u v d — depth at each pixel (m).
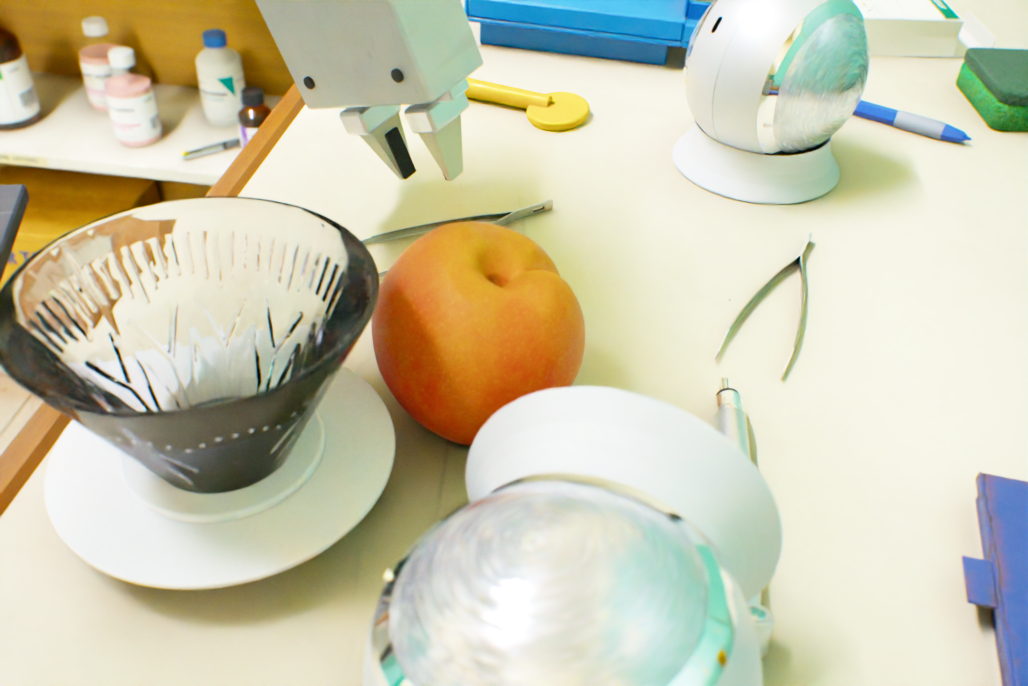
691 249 0.498
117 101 1.405
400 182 0.540
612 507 0.235
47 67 1.641
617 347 0.434
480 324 0.336
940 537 0.355
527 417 0.273
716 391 0.413
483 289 0.340
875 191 0.552
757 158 0.529
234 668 0.303
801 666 0.311
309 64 0.448
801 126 0.507
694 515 0.253
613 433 0.260
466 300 0.337
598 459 0.256
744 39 0.493
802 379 0.422
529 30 0.682
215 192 0.523
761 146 0.521
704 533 0.252
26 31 1.606
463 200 0.527
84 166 1.429
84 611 0.317
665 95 0.641
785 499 0.367
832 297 0.470
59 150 1.440
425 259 0.346
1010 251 0.508
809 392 0.415
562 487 0.243
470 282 0.340
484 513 0.237
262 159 0.559
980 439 0.396
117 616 0.316
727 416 0.383
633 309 0.456
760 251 0.499
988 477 0.360
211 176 1.408
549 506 0.233
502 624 0.210
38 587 0.324
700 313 0.456
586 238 0.503
